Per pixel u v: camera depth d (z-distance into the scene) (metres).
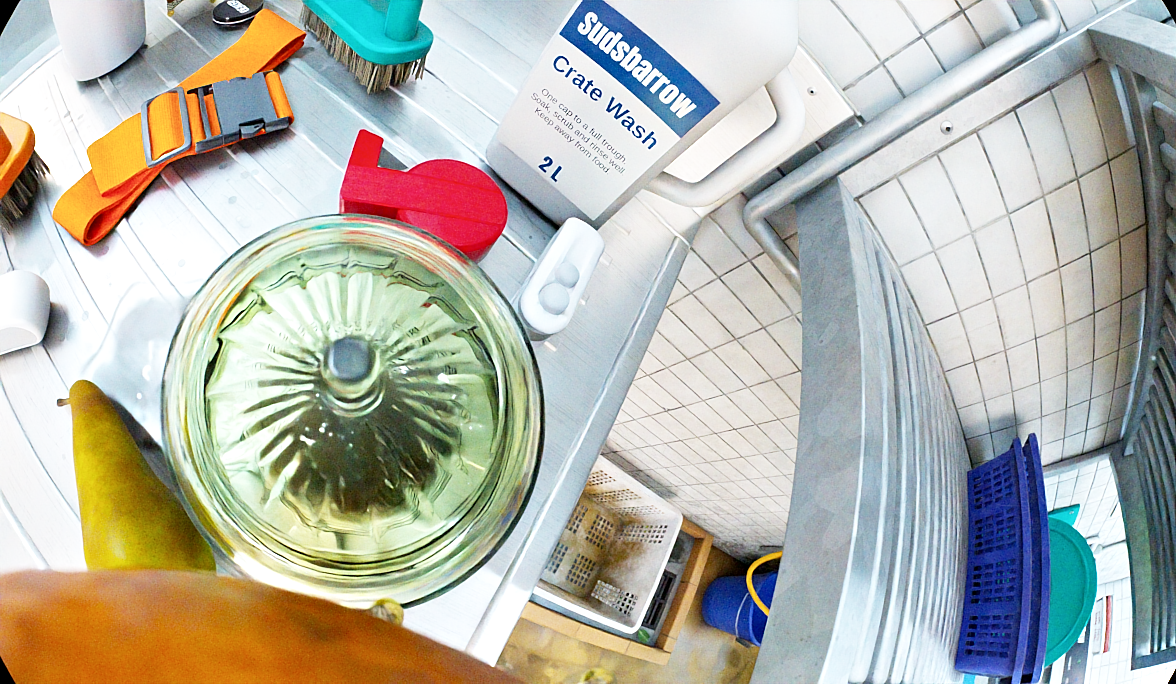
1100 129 0.100
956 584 0.251
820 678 0.086
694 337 0.576
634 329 0.293
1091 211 0.152
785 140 0.195
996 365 0.340
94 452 0.061
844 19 0.202
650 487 1.125
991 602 0.245
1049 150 0.158
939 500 0.229
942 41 0.167
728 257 0.447
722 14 0.132
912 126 0.231
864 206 0.319
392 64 0.212
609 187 0.235
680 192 0.256
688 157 0.353
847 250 0.229
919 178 0.266
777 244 0.365
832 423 0.163
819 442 0.162
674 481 1.018
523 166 0.248
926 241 0.304
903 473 0.178
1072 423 0.296
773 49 0.137
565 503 0.219
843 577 0.109
